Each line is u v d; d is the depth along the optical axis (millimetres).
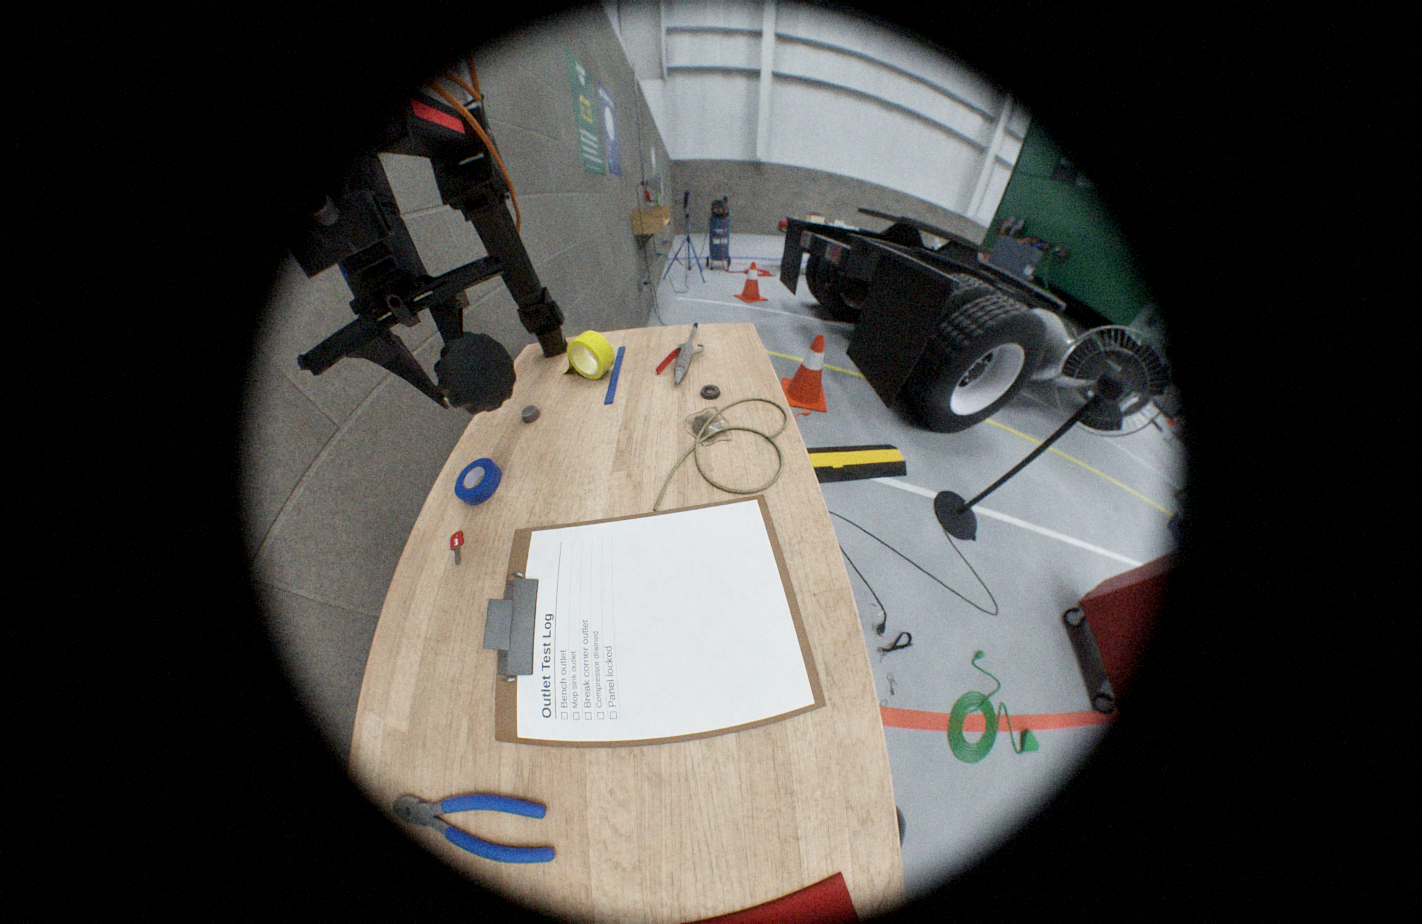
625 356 504
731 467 334
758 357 498
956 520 1135
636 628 217
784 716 171
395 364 117
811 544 271
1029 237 1369
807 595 238
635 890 76
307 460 132
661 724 167
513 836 90
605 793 129
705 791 135
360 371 195
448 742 128
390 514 245
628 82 1058
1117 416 402
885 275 1132
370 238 51
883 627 870
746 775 143
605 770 142
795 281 2341
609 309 1314
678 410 399
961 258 1199
